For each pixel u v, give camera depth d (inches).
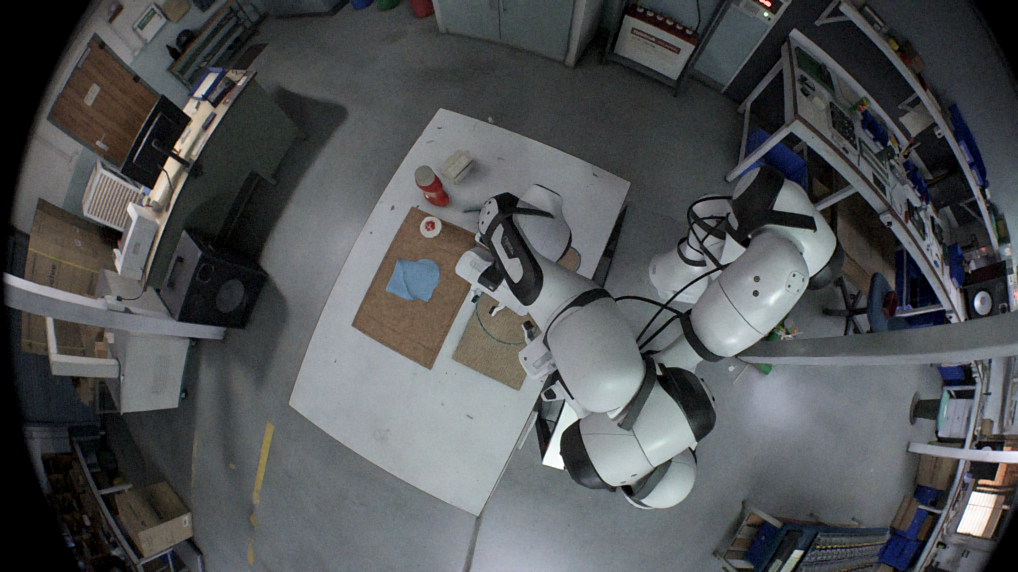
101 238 41.76
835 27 36.30
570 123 75.78
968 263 40.89
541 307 17.54
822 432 65.94
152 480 51.20
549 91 77.25
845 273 72.62
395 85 76.45
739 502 62.75
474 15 69.21
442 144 41.31
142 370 39.65
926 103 24.43
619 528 61.52
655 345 39.76
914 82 23.80
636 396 14.28
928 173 43.78
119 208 41.56
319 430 62.22
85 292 30.00
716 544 60.73
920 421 66.67
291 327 65.52
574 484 63.08
